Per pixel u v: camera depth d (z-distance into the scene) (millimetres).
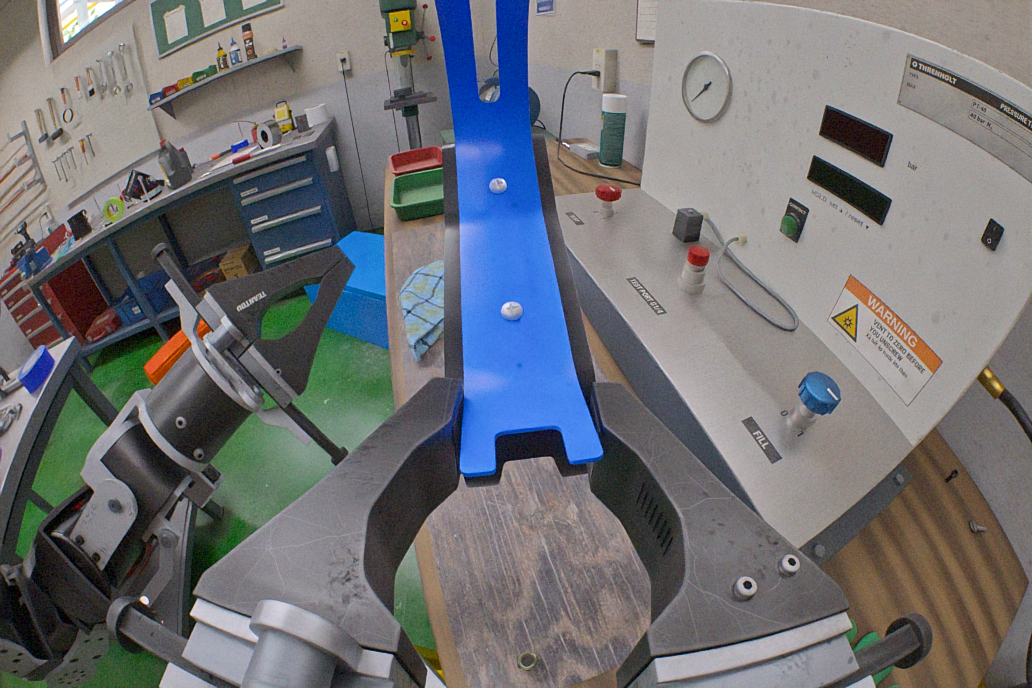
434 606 261
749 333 368
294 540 61
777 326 376
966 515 244
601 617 252
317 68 1738
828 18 206
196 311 174
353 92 1928
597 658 229
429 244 643
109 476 122
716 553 63
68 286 1511
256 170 1490
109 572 124
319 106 1789
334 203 1887
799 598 51
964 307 186
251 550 57
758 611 51
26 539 734
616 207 578
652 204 590
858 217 275
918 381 244
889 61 174
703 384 323
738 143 396
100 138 1254
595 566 281
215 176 1374
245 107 1704
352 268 220
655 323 381
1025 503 184
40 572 80
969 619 163
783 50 275
